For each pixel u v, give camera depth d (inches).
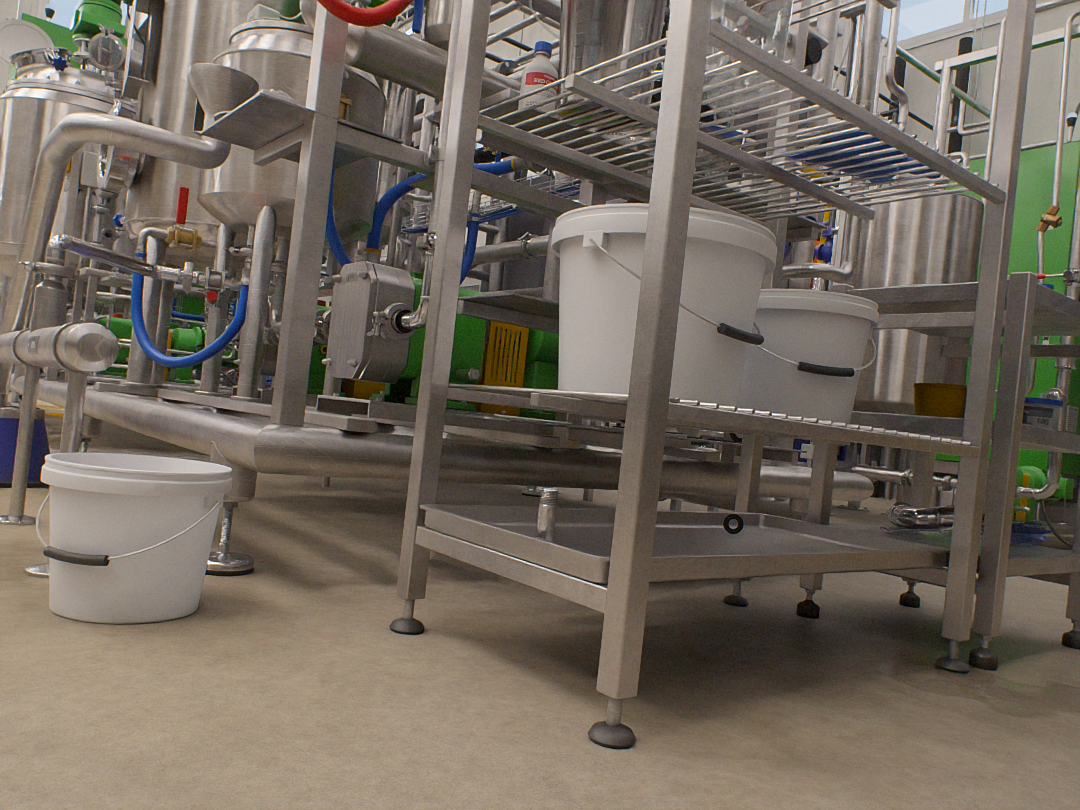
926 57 253.60
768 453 74.16
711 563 36.83
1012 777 32.85
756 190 54.01
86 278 107.29
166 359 71.52
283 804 24.29
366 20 47.71
